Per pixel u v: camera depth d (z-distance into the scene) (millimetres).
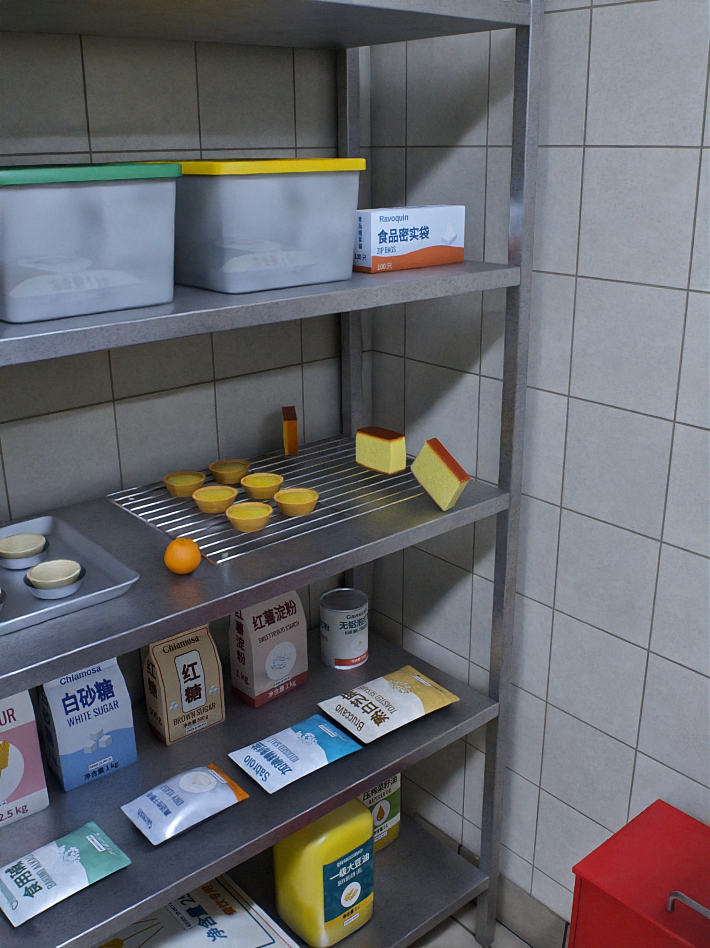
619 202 1378
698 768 1499
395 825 1930
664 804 1458
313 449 1793
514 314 1469
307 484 1609
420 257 1421
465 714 1669
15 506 1476
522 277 1445
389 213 1358
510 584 1631
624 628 1554
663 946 1237
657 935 1241
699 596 1426
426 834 1964
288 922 1717
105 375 1522
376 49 1690
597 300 1448
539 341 1556
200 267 1275
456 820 2035
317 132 1674
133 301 1151
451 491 1461
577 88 1386
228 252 1260
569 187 1440
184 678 1572
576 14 1357
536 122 1378
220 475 1535
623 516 1504
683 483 1404
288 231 1471
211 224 1580
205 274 1290
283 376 1765
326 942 1670
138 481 1614
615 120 1350
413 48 1620
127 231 1483
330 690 1749
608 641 1588
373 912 1750
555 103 1423
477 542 1784
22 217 1367
